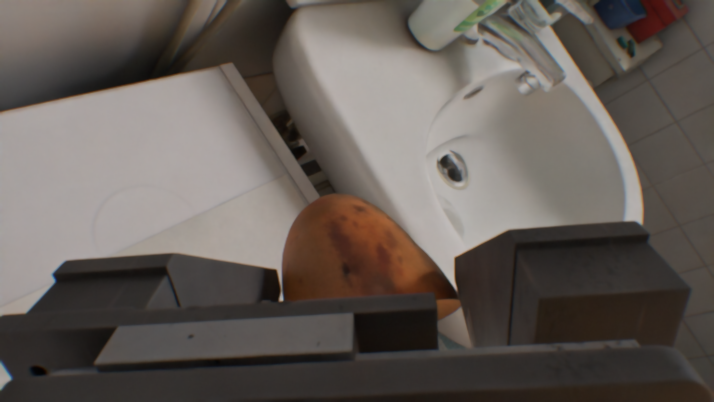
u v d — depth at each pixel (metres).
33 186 0.253
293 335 0.073
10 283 0.230
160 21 0.330
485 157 0.657
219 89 0.352
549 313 0.081
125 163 0.287
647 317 0.081
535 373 0.062
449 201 0.574
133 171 0.288
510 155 0.679
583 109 0.677
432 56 0.474
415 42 0.465
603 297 0.079
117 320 0.080
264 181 0.342
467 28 0.453
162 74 0.375
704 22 1.289
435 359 0.066
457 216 0.567
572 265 0.086
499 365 0.064
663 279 0.080
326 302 0.079
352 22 0.417
